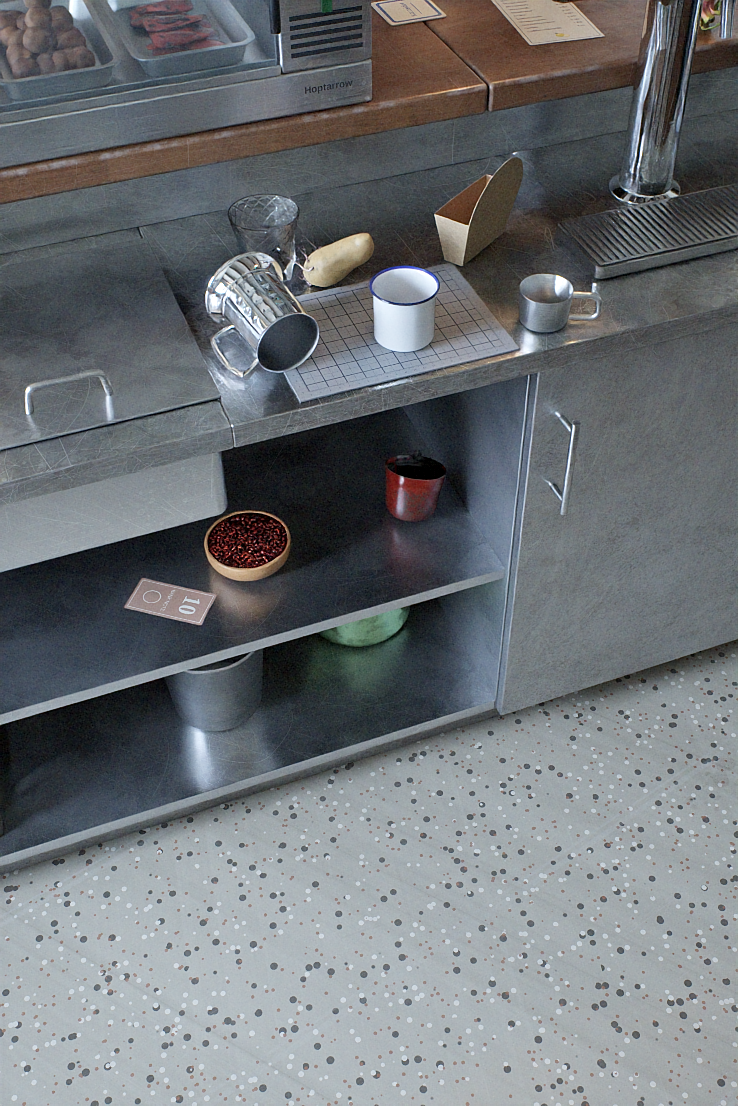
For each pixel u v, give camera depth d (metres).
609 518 1.886
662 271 1.710
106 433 1.472
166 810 2.021
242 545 1.901
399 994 1.909
